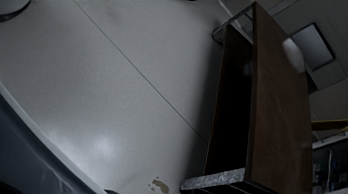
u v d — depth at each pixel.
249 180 0.912
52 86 1.015
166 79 1.441
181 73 1.533
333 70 2.019
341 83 2.043
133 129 1.195
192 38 1.727
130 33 1.399
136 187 1.090
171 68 1.497
